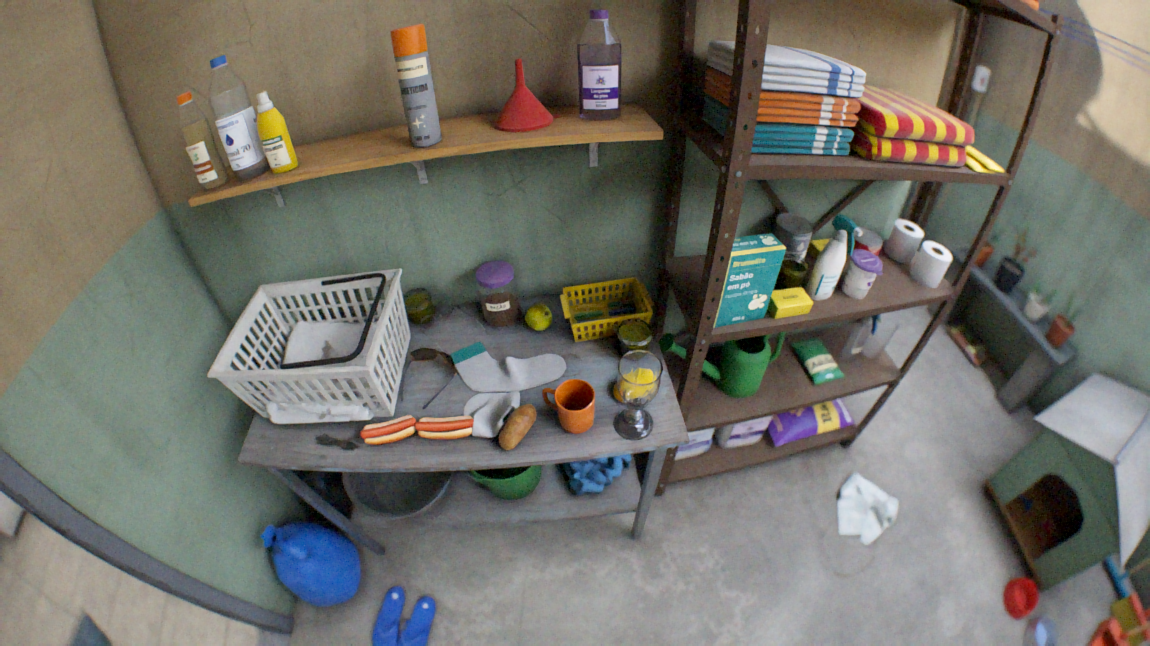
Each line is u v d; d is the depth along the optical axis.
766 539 1.276
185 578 0.611
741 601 1.107
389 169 0.881
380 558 1.229
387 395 0.888
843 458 1.494
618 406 0.874
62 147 0.428
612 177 0.976
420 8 0.677
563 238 1.066
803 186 1.051
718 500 1.422
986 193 1.768
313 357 0.934
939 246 0.985
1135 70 0.636
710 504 1.412
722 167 0.660
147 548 0.535
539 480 1.267
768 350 1.151
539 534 1.347
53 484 0.333
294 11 0.617
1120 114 0.791
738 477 1.490
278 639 0.901
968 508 1.179
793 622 1.017
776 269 0.835
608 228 1.065
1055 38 0.470
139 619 0.737
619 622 1.089
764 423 1.379
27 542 0.663
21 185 0.326
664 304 1.230
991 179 0.714
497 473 1.292
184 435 0.792
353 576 1.088
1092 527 0.615
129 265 0.669
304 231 0.938
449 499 1.214
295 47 0.664
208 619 0.870
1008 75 1.412
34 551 0.657
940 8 0.723
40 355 0.373
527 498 1.227
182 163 0.742
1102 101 0.874
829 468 1.469
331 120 0.782
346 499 1.261
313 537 1.019
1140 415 0.663
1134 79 0.657
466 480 1.271
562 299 1.044
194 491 0.771
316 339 0.953
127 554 0.462
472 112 0.832
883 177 0.683
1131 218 0.836
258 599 0.863
